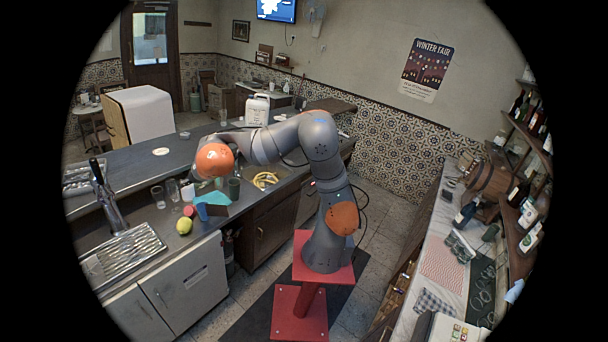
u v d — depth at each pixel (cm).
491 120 219.6
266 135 70.0
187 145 140.3
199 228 109.0
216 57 449.0
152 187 126.3
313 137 64.2
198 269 112.3
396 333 81.4
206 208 106.5
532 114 163.2
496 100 209.5
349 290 186.0
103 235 91.7
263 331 146.7
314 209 241.0
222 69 452.3
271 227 168.4
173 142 140.4
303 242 123.3
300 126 70.3
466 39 204.7
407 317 87.8
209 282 127.0
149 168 113.7
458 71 222.1
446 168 226.2
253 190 141.7
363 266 209.7
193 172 79.6
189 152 133.9
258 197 137.0
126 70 319.5
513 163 171.8
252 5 346.2
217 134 76.7
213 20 401.5
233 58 418.9
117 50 292.4
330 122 67.5
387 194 322.1
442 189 182.9
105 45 270.5
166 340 114.0
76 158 256.9
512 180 137.0
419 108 262.5
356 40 275.0
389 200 310.2
